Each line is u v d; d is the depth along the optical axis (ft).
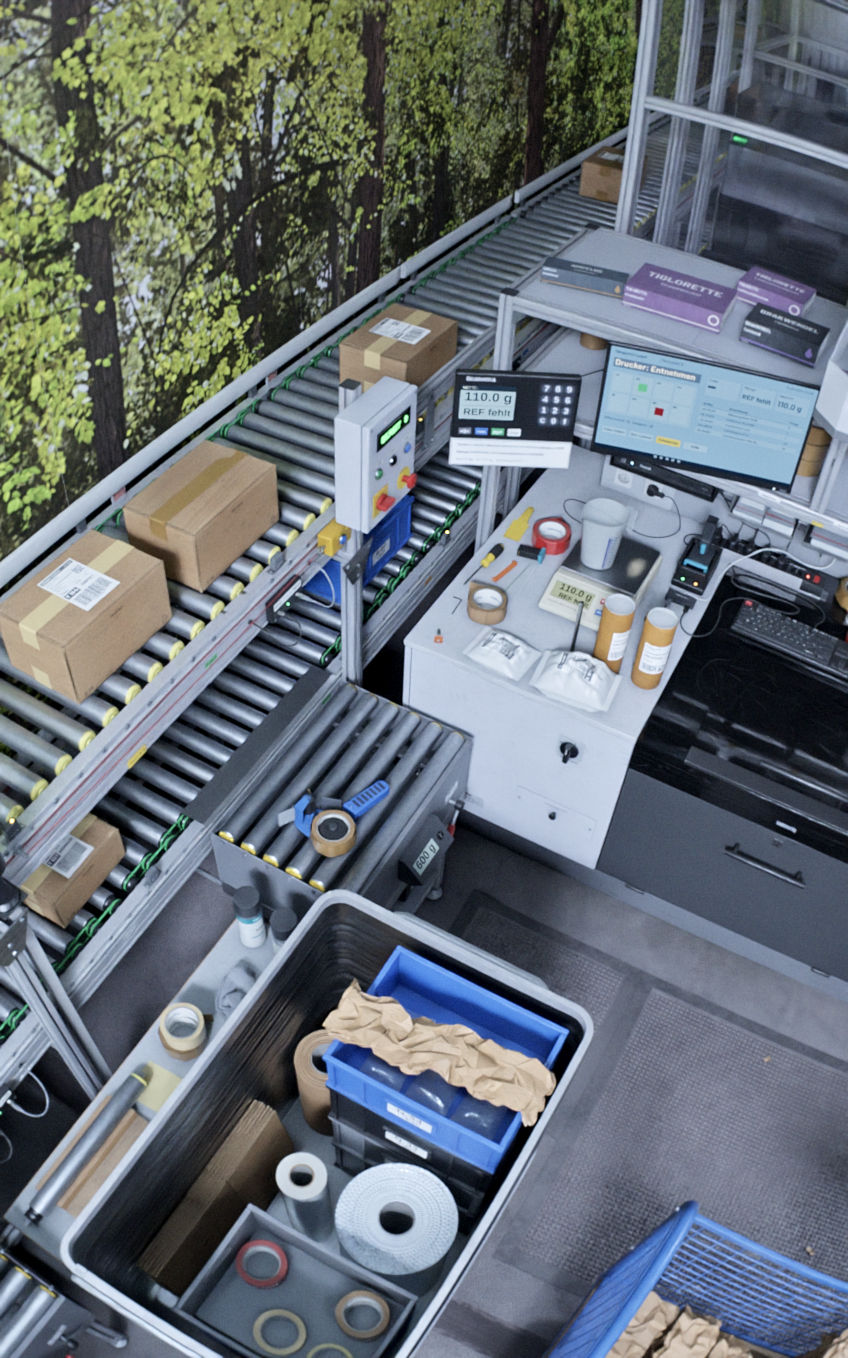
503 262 11.839
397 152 10.407
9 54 5.417
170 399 8.936
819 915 8.598
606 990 10.348
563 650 9.016
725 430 7.745
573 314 8.082
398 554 10.930
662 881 9.421
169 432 8.633
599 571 9.324
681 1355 6.289
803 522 8.233
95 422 8.163
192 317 8.693
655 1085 9.629
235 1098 7.237
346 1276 6.509
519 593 9.493
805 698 8.793
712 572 9.573
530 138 13.189
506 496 12.085
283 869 9.108
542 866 11.399
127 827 8.494
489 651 8.802
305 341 9.904
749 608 9.412
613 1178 8.959
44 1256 8.137
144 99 6.840
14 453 7.459
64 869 7.676
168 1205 6.844
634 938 10.802
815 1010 10.205
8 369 7.013
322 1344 6.068
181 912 10.822
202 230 8.254
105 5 5.874
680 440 7.926
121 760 6.983
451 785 9.253
